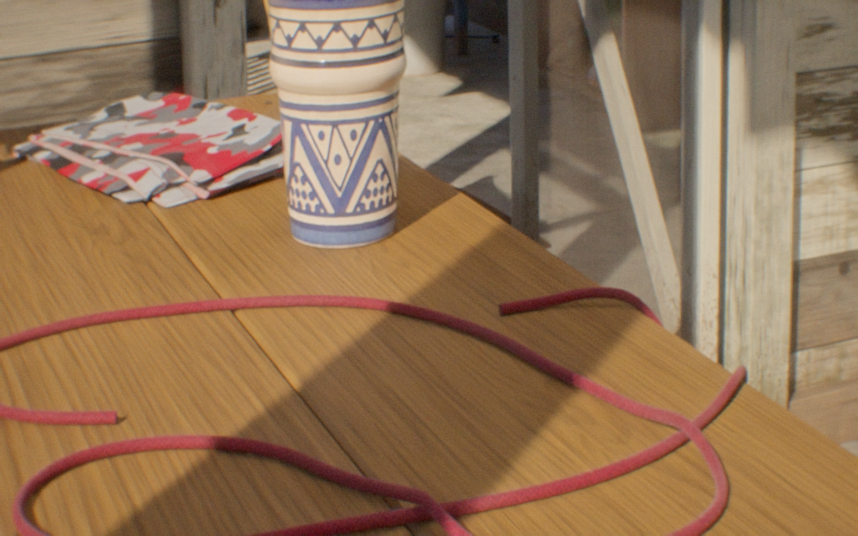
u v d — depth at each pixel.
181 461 0.656
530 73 3.716
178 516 0.610
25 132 1.194
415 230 0.937
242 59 2.473
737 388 0.708
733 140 2.934
